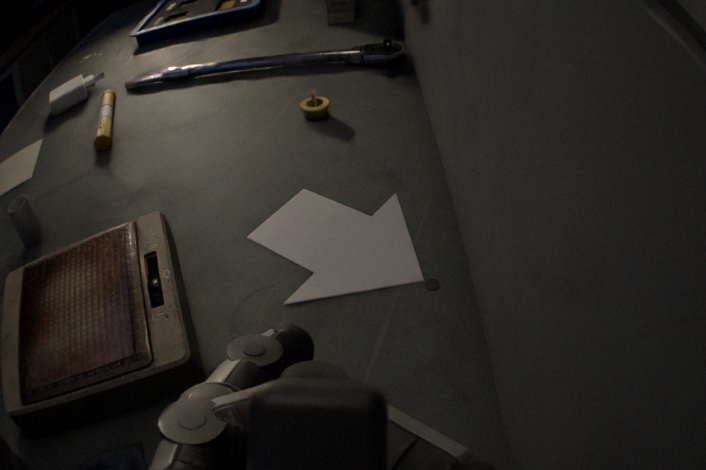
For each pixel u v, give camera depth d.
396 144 0.462
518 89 0.186
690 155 0.075
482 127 0.260
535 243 0.189
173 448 0.127
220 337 0.327
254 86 0.583
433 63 0.409
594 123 0.121
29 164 0.538
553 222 0.166
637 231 0.104
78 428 0.279
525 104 0.180
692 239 0.078
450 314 0.322
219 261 0.377
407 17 0.566
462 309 0.323
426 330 0.315
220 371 0.206
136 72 0.686
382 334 0.316
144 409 0.290
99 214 0.439
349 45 0.643
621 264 0.114
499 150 0.230
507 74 0.198
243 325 0.332
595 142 0.123
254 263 0.372
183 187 0.451
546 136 0.162
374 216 0.393
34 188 0.496
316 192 0.424
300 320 0.331
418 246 0.367
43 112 0.661
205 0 0.861
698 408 0.070
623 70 0.097
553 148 0.157
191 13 0.806
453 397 0.280
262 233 0.393
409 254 0.361
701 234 0.074
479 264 0.308
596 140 0.122
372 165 0.443
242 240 0.391
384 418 0.061
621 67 0.098
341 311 0.333
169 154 0.496
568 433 0.155
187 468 0.120
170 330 0.296
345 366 0.302
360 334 0.318
